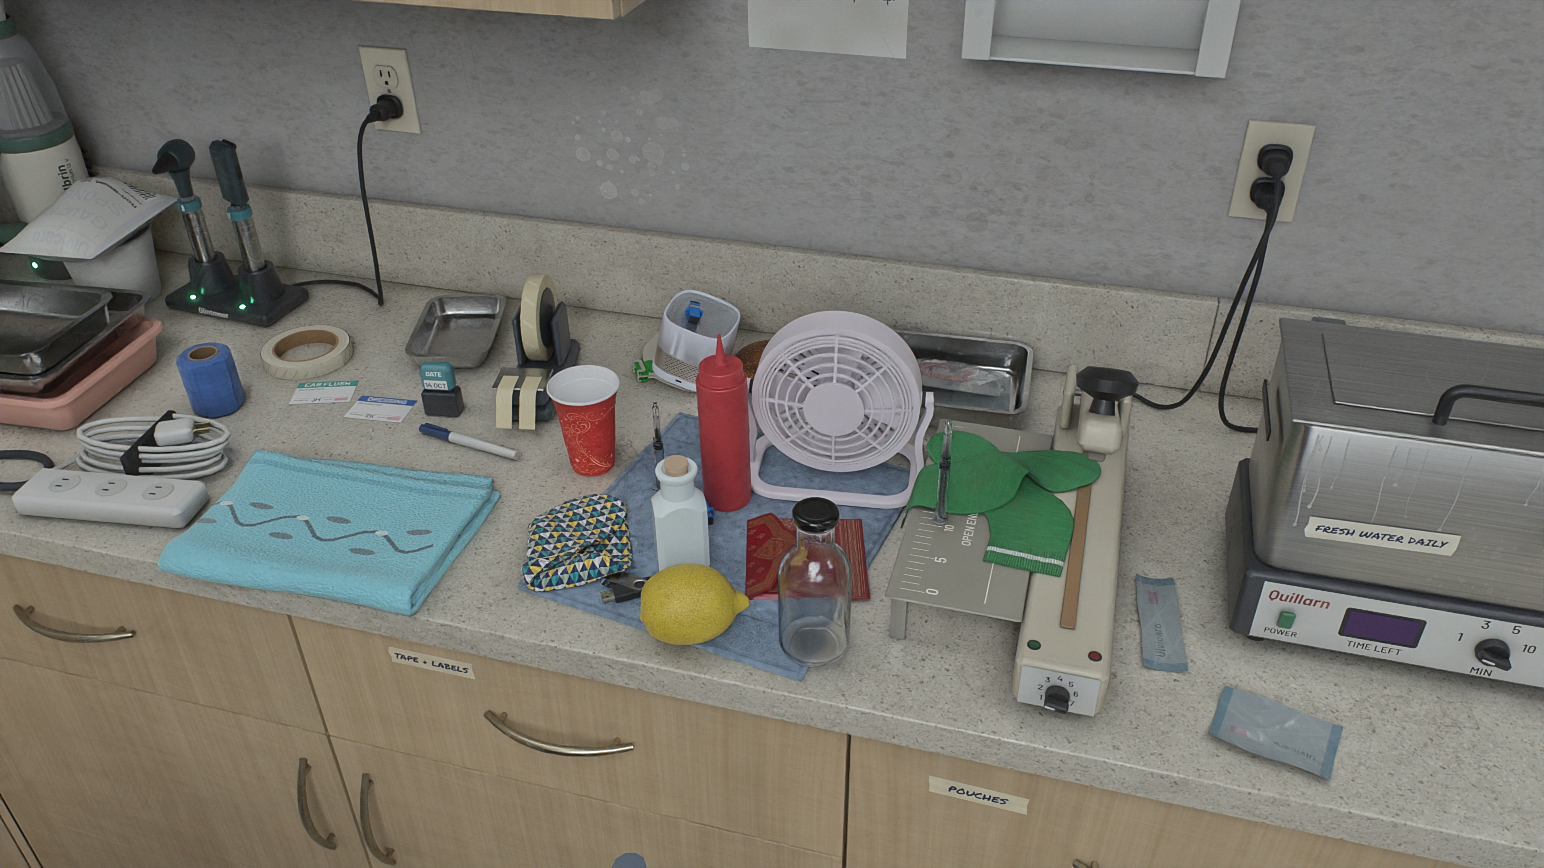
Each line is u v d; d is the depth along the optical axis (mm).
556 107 1545
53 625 1407
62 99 1765
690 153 1528
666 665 1111
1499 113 1243
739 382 1213
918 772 1126
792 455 1323
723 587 1104
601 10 1106
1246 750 1012
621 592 1174
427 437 1424
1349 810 971
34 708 1528
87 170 1801
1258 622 1100
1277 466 1037
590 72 1504
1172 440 1405
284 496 1296
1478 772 1001
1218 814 1048
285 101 1657
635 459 1376
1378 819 966
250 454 1398
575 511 1285
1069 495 1218
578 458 1340
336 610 1198
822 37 1396
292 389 1515
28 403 1397
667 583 1094
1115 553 1147
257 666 1336
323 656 1290
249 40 1619
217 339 1623
